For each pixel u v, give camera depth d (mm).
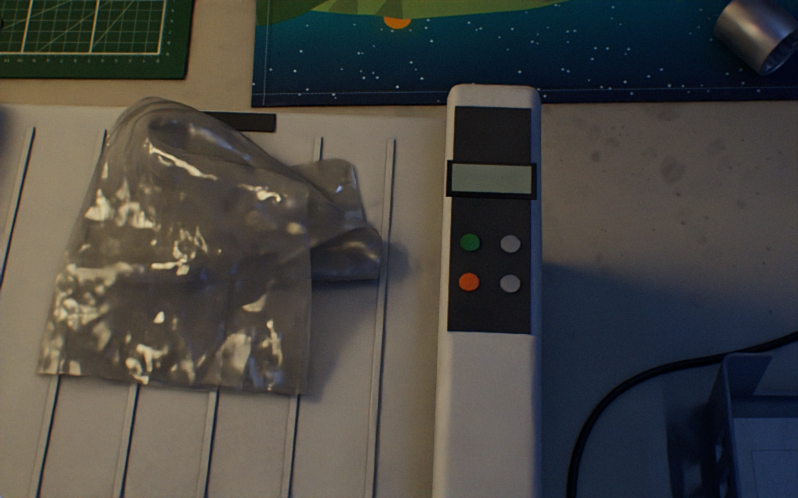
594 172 895
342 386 644
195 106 925
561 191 888
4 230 688
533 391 605
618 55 938
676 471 792
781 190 886
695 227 873
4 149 714
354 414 637
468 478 585
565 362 827
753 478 781
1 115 725
